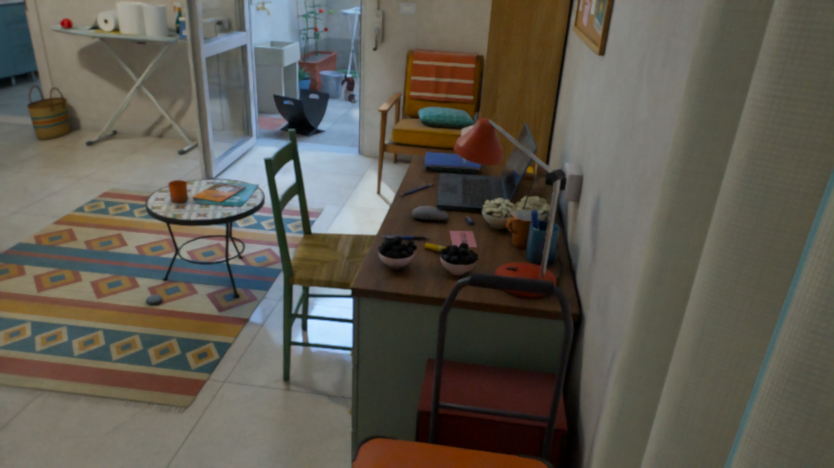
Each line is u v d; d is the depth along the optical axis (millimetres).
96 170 4187
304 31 7229
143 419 2034
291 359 2378
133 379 2210
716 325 163
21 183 3891
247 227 3466
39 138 4722
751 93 143
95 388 2154
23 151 4465
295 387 2227
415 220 1824
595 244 1357
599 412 1148
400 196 2000
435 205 1945
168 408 2089
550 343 1442
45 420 2004
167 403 2105
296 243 3313
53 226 3334
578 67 1937
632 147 1109
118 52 4744
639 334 208
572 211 1745
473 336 1461
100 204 3646
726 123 173
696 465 180
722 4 164
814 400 121
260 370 2305
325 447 1965
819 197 141
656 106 977
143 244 3198
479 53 4395
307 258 2184
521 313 1406
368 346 1514
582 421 1295
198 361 2327
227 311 2657
